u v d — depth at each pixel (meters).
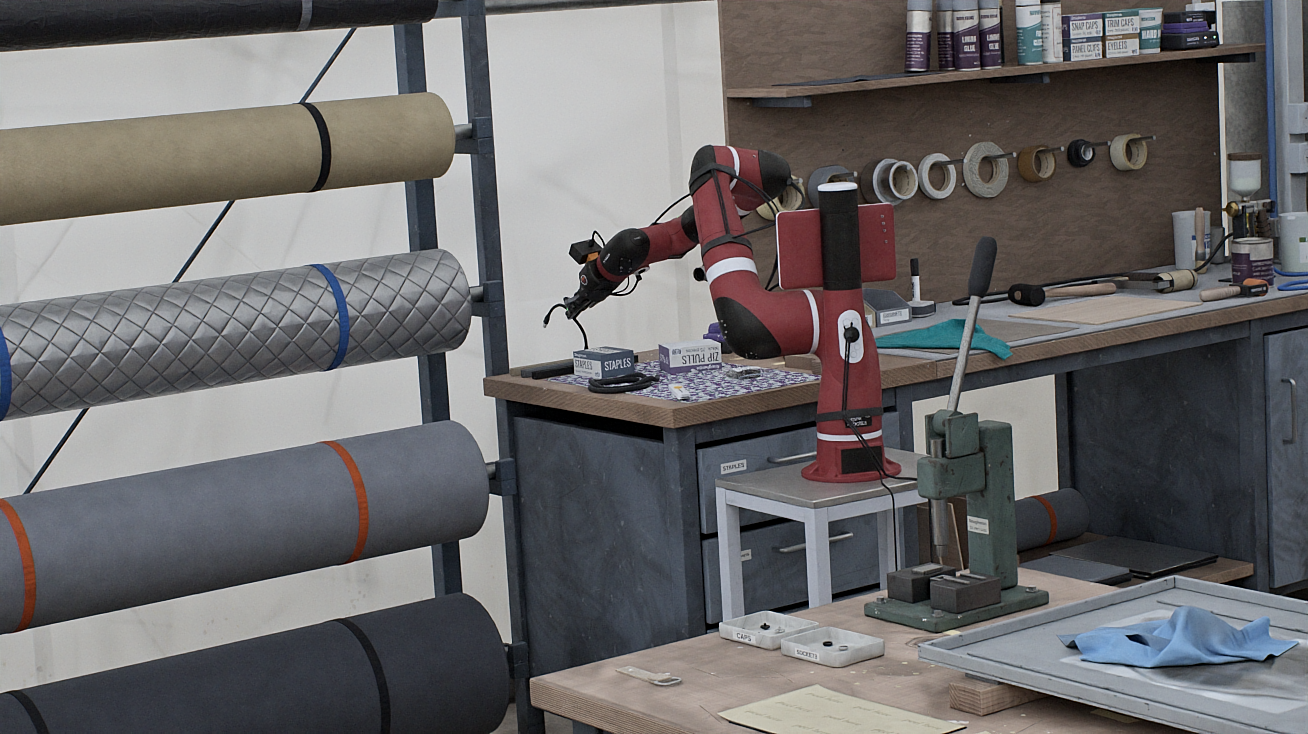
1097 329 6.170
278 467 5.293
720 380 5.727
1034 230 7.006
